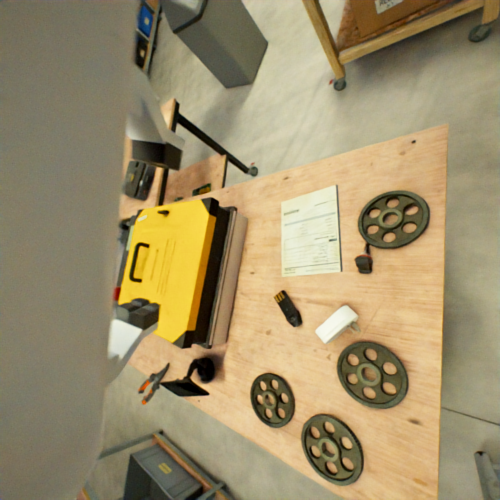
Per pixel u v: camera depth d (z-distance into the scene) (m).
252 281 0.671
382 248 0.470
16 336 0.058
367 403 0.433
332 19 1.626
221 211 0.639
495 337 0.898
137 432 2.291
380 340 0.449
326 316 0.522
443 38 1.176
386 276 0.461
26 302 0.058
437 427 0.380
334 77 1.539
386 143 0.501
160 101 3.237
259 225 0.689
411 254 0.441
